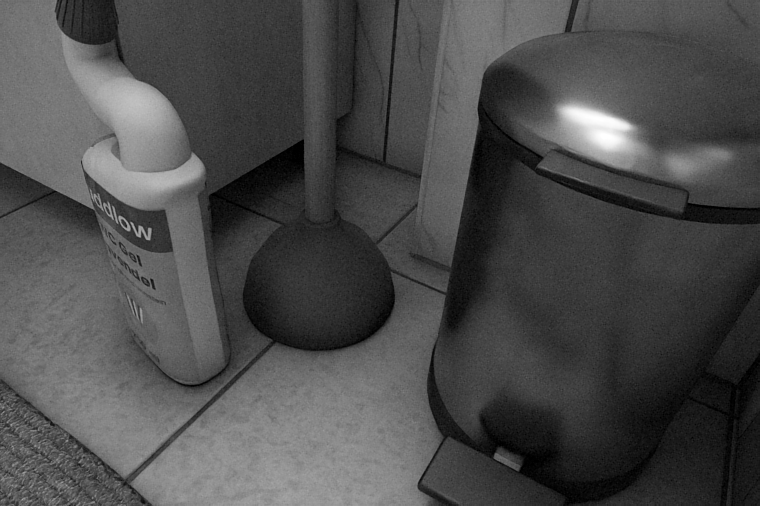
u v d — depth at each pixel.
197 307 0.361
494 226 0.276
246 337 0.444
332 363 0.429
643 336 0.257
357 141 0.688
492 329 0.301
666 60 0.241
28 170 0.488
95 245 0.523
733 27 0.320
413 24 0.572
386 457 0.368
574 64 0.247
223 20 0.434
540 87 0.241
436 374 0.386
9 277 0.480
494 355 0.307
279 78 0.521
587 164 0.219
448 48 0.418
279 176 0.645
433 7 0.552
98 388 0.395
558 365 0.282
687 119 0.215
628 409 0.291
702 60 0.245
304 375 0.418
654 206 0.199
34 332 0.432
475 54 0.410
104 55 0.310
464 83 0.426
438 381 0.381
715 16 0.322
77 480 0.333
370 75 0.630
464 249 0.313
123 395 0.392
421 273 0.523
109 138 0.339
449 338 0.351
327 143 0.388
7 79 0.428
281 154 0.688
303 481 0.350
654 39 0.266
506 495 0.316
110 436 0.365
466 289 0.315
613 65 0.240
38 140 0.451
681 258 0.229
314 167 0.398
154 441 0.365
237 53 0.461
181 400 0.392
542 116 0.233
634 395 0.284
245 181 0.632
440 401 0.378
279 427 0.381
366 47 0.614
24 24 0.379
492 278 0.288
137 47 0.376
